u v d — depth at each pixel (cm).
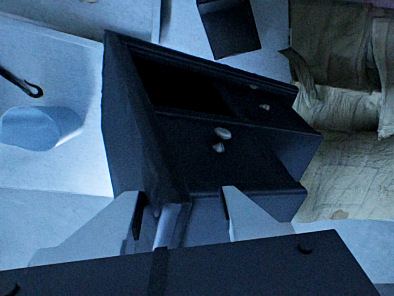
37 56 42.6
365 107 57.3
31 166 48.5
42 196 133.1
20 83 43.5
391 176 59.9
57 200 135.3
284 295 8.8
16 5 39.6
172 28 44.9
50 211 136.7
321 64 51.4
